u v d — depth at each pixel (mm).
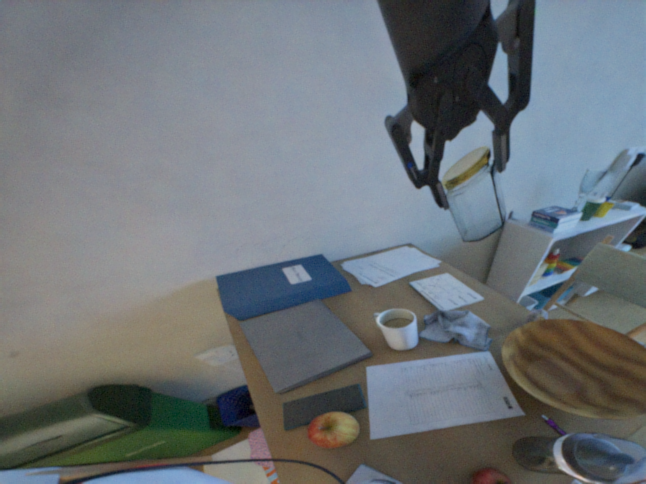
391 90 458
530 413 364
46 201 377
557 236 807
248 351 460
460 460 319
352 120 469
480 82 163
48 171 355
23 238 398
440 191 239
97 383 692
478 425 352
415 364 432
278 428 353
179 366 781
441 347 461
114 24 290
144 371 733
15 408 639
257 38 344
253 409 1071
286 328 472
